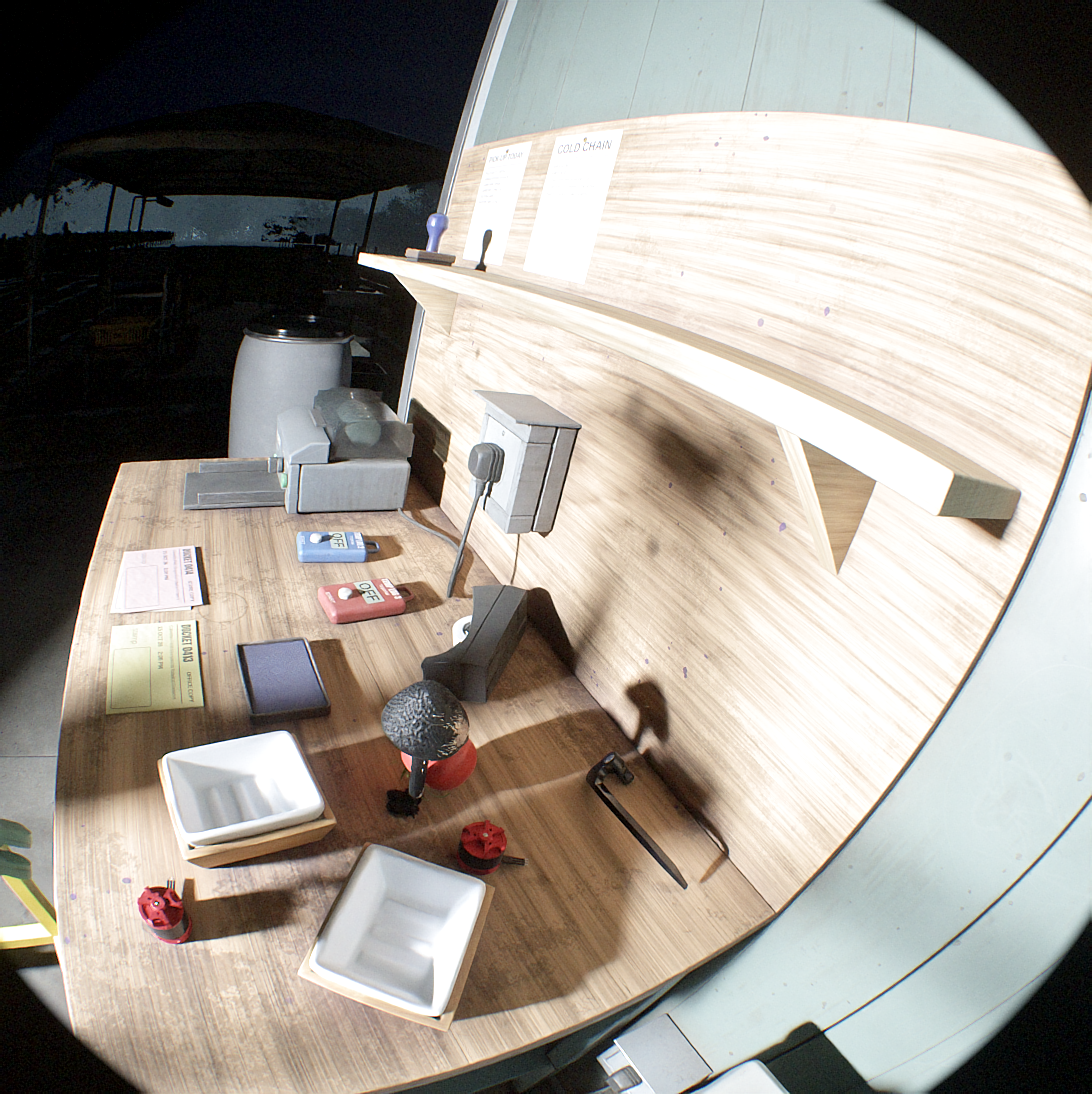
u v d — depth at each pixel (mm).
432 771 442
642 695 581
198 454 3086
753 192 406
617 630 611
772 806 438
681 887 440
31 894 578
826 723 396
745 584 465
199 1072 205
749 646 463
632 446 575
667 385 526
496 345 803
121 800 368
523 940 373
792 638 425
